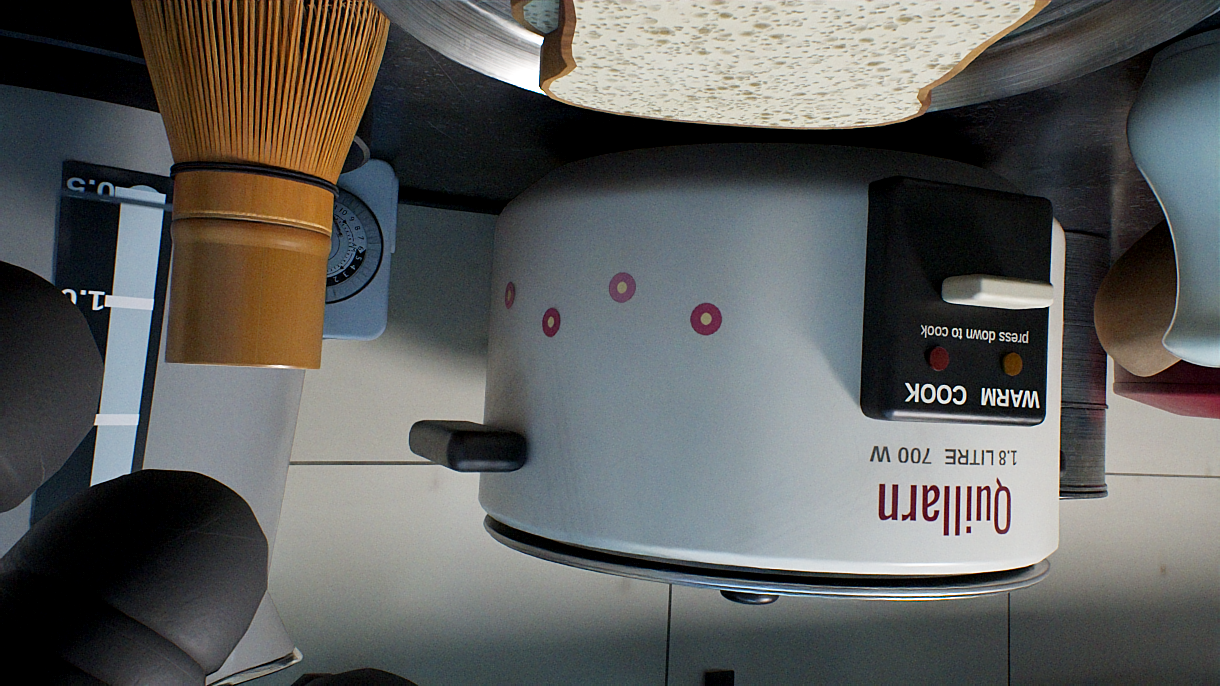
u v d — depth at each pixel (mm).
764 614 677
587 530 345
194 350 227
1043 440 369
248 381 310
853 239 328
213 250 227
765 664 677
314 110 233
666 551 331
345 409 562
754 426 325
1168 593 842
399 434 574
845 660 705
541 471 363
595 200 354
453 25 256
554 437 359
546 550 362
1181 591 849
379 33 246
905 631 728
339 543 559
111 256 273
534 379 370
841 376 326
